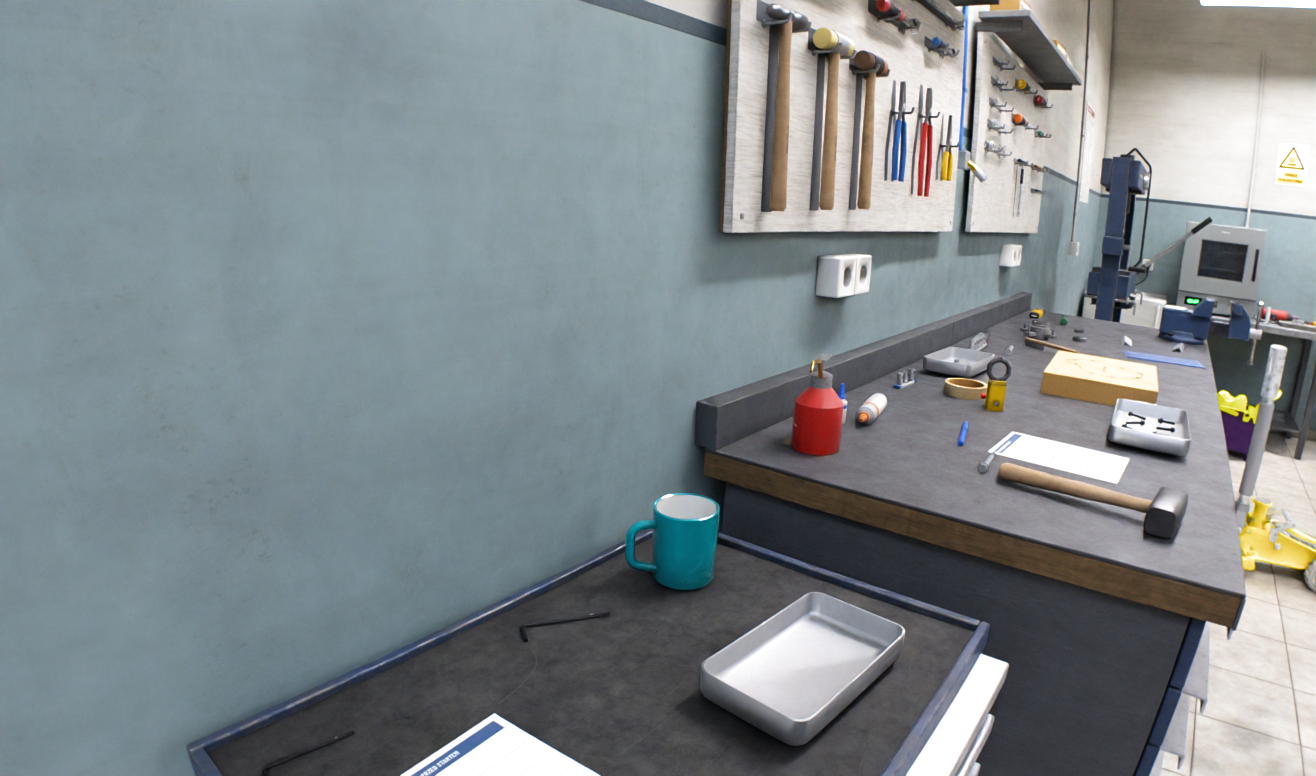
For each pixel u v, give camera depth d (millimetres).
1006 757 900
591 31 802
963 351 1770
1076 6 3210
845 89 1243
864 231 1407
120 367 489
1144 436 1116
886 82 1379
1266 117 3971
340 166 605
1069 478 1013
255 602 609
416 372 712
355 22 583
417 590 758
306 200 586
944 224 1802
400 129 643
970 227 2002
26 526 446
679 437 1094
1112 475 1023
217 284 539
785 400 1255
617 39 837
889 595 831
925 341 1816
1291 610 2154
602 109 842
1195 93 4231
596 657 718
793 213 1170
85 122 434
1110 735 803
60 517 466
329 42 569
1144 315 4279
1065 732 842
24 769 454
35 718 460
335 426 650
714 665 666
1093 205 4528
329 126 588
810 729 580
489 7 688
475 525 809
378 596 719
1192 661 732
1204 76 4168
